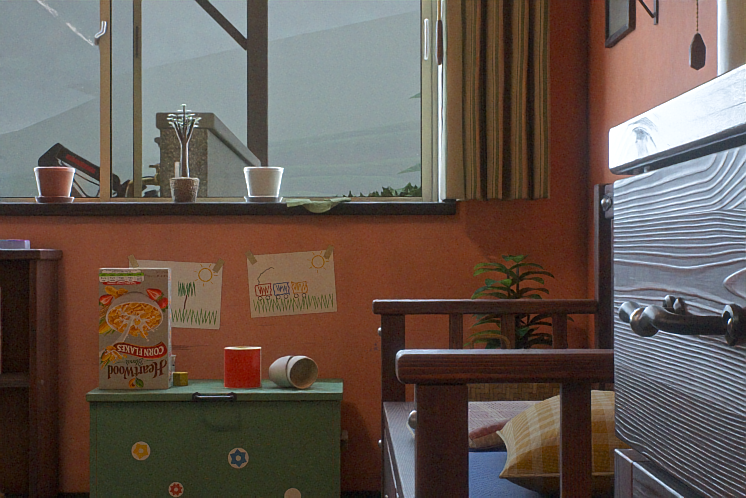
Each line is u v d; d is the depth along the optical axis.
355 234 3.794
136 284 3.443
